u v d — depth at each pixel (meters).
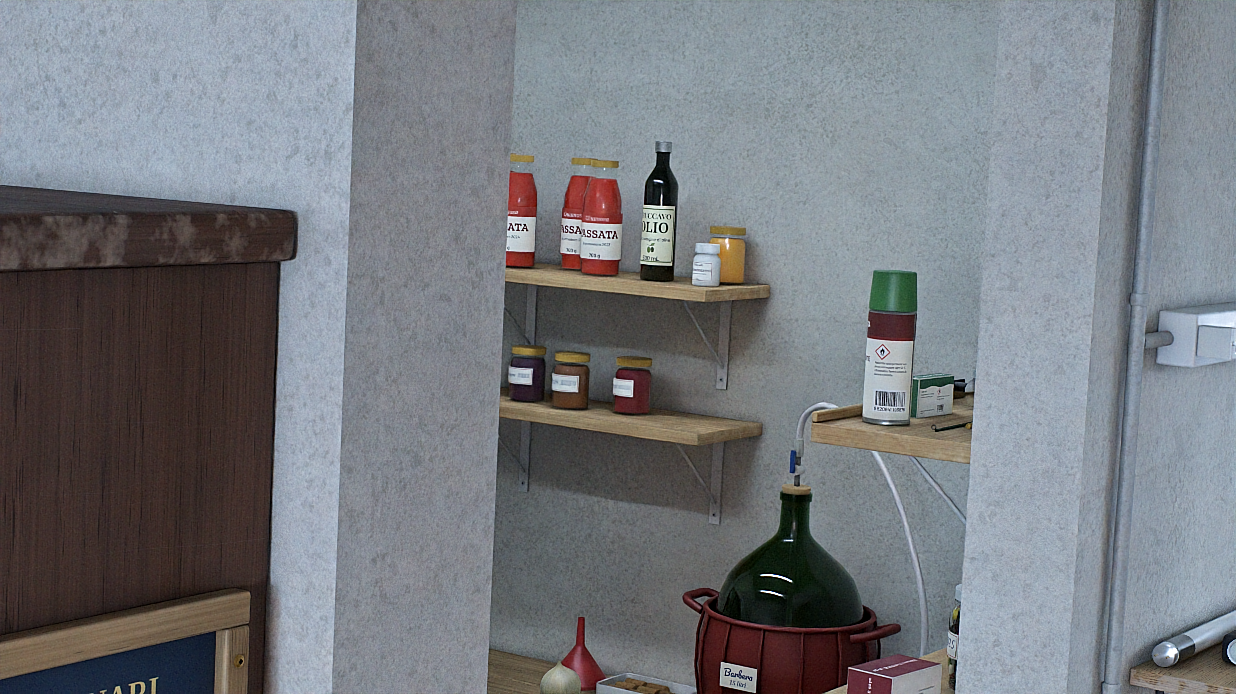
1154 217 2.316
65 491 1.206
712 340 4.138
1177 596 2.480
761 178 4.060
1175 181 2.354
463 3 1.362
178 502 1.276
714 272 3.952
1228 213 2.494
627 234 4.232
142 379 1.244
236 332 1.301
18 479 1.179
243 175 1.341
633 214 4.222
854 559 3.995
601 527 4.305
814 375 4.020
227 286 1.291
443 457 1.389
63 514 1.206
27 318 1.173
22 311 1.170
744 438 4.111
